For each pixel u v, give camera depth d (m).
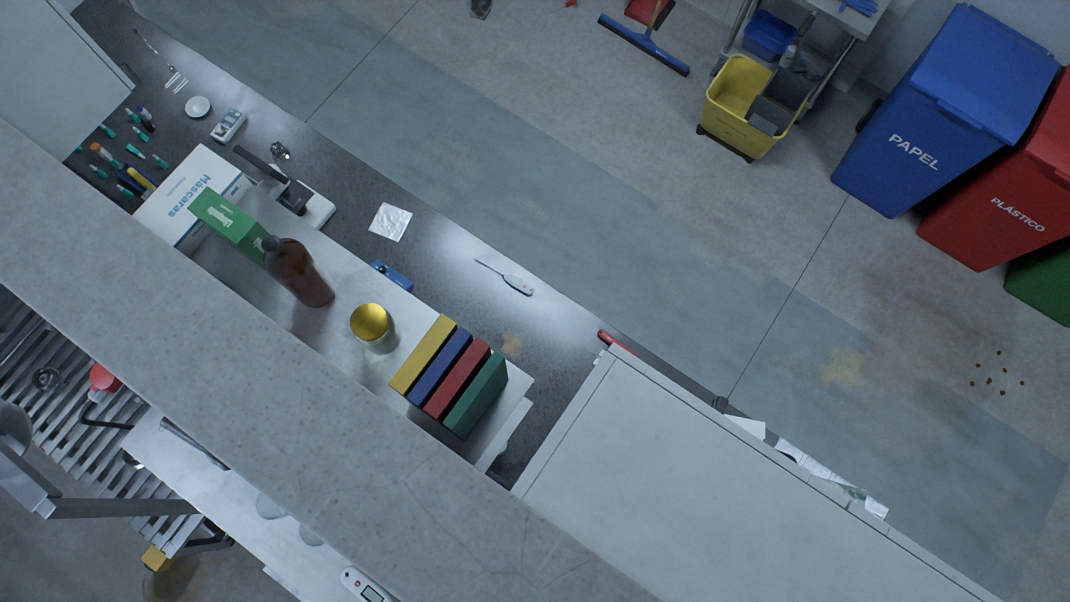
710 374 3.115
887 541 0.989
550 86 3.539
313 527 0.769
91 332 0.827
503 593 0.755
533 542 0.772
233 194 1.411
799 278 3.267
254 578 2.801
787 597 0.962
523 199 3.344
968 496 2.985
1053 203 2.634
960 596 0.968
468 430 1.260
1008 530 2.946
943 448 3.046
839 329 3.197
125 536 2.831
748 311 3.210
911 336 3.198
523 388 1.341
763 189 3.401
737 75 3.343
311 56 3.552
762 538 0.985
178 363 0.820
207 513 1.188
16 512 2.843
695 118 3.509
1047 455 3.049
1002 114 2.495
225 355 0.824
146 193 2.071
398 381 1.112
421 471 0.791
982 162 2.949
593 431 1.024
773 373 3.125
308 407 0.809
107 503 1.804
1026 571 2.896
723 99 3.455
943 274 3.296
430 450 0.799
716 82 3.220
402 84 3.517
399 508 0.779
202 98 2.428
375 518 0.774
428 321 1.376
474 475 0.792
